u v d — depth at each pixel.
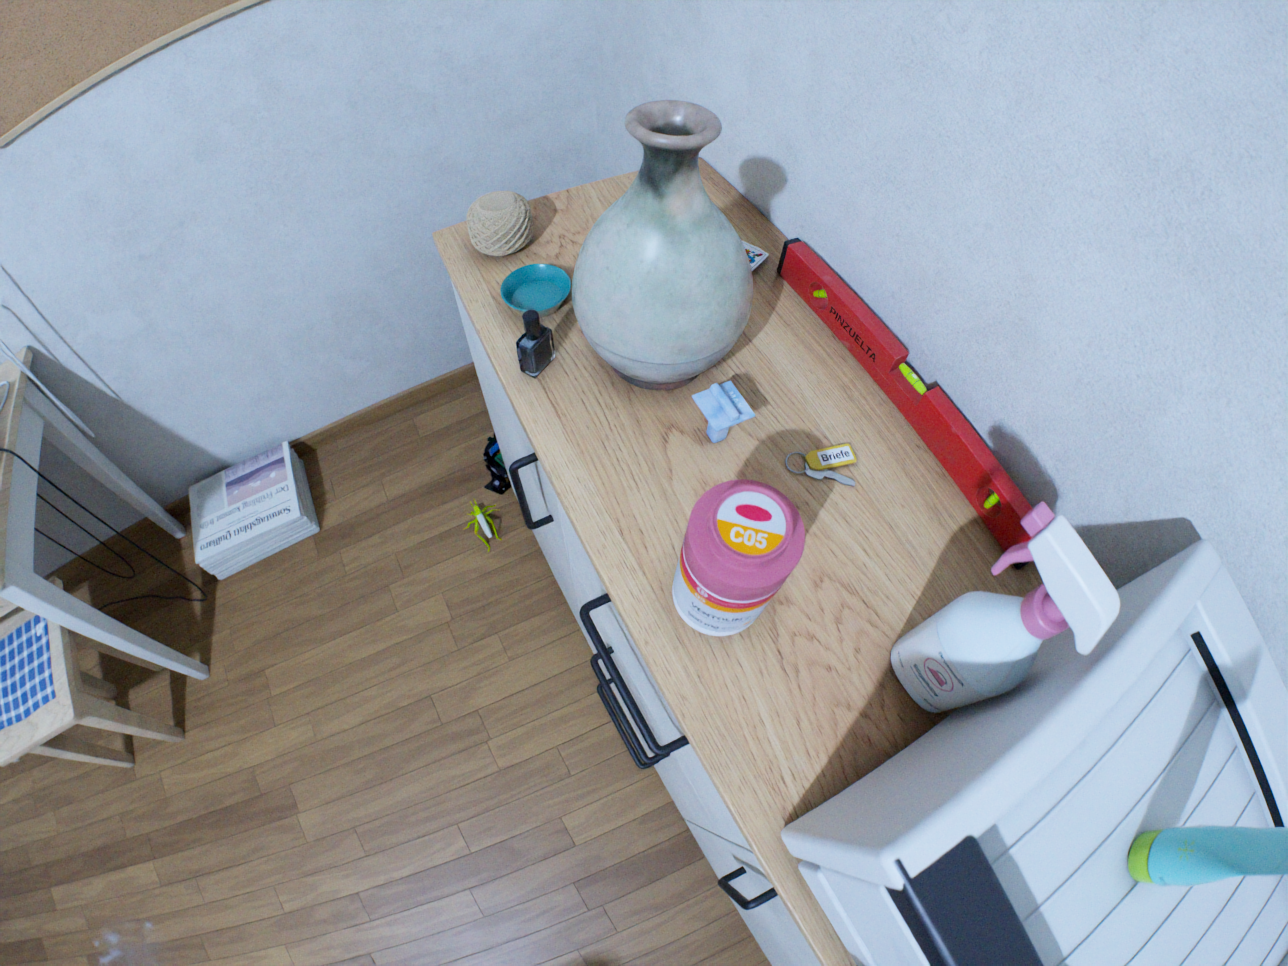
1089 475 0.472
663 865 1.084
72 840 0.936
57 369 0.854
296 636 1.274
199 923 0.912
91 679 1.061
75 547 1.231
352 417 1.491
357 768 1.145
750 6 0.575
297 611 1.302
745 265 0.518
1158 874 0.217
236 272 0.982
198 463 1.311
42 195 0.593
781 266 0.708
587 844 1.102
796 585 0.538
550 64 0.956
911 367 0.660
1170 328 0.337
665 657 0.505
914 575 0.543
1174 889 0.234
